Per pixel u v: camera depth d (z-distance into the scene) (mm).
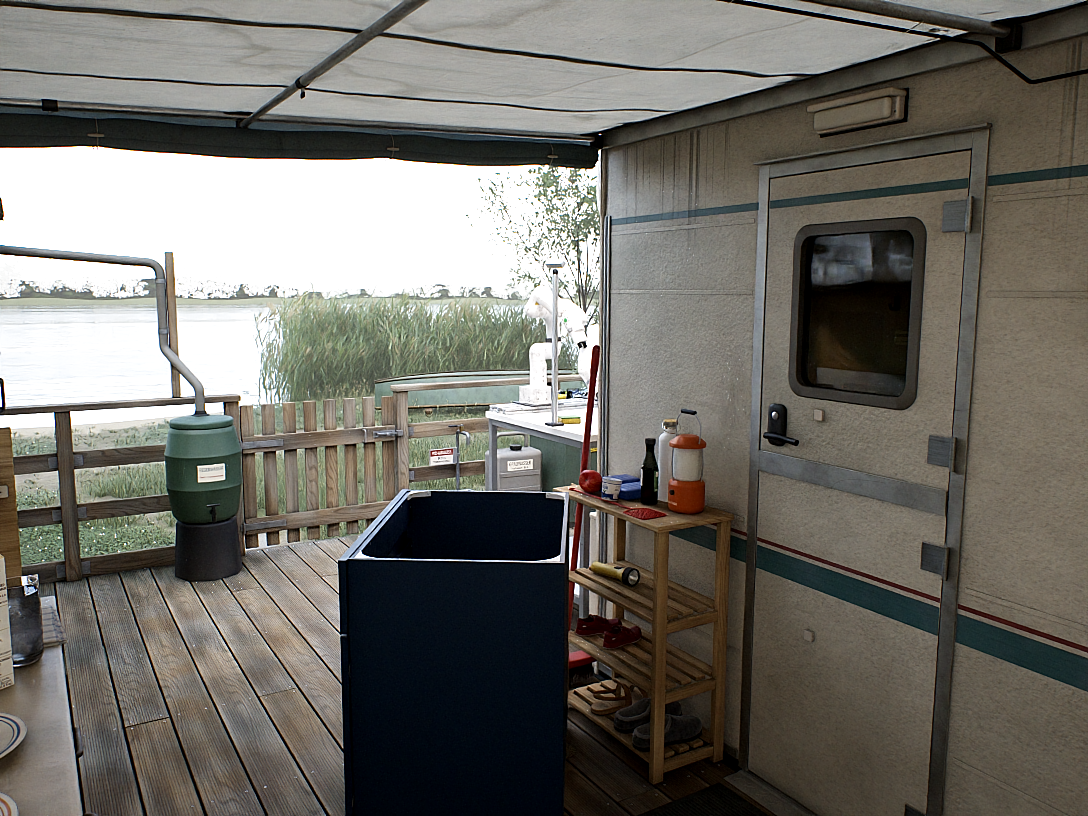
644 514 2631
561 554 2171
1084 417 1764
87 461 4402
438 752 2183
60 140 2215
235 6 1436
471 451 10406
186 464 4309
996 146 1883
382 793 2206
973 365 1961
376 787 2204
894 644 2189
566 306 4003
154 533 7212
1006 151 1865
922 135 2003
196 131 2368
